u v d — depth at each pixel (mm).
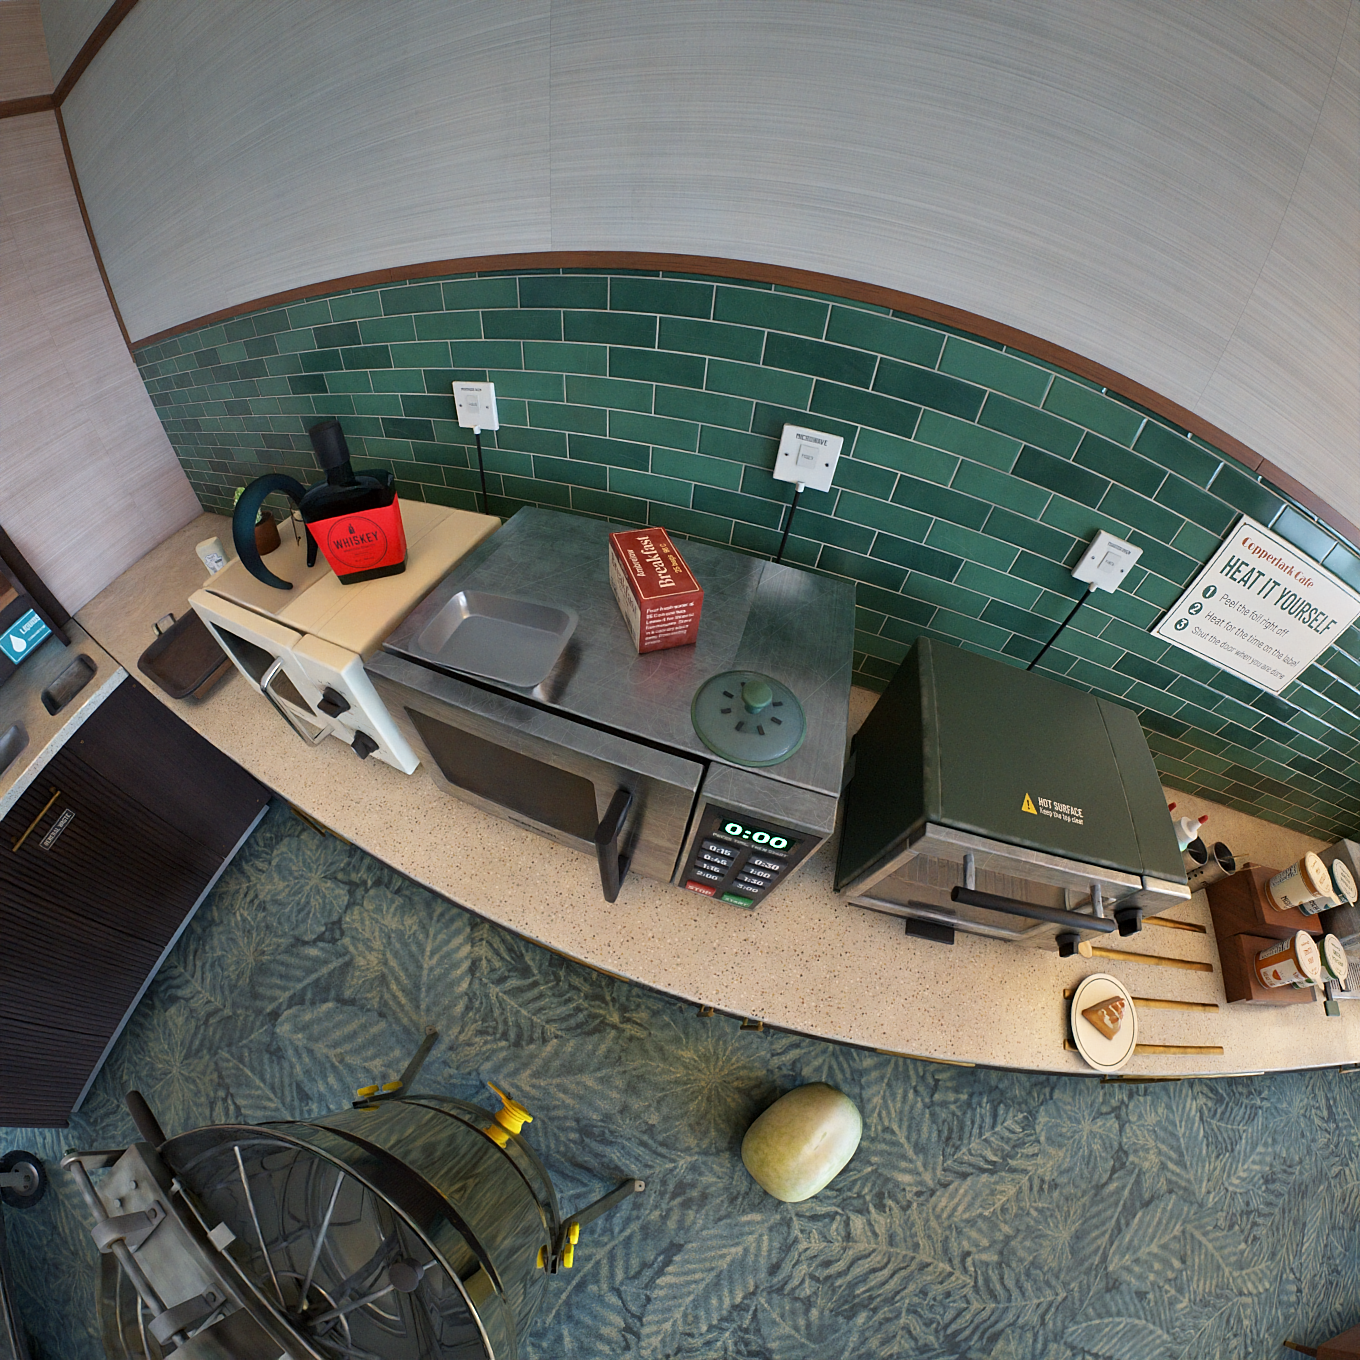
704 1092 1050
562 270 527
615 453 722
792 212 406
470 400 711
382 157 434
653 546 501
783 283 464
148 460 1042
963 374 463
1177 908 558
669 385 614
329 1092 919
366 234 535
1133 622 569
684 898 618
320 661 515
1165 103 147
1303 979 312
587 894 614
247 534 485
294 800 658
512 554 602
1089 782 431
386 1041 1057
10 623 711
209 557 935
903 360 482
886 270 419
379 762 724
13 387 541
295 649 526
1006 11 157
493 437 768
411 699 468
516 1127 707
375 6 251
